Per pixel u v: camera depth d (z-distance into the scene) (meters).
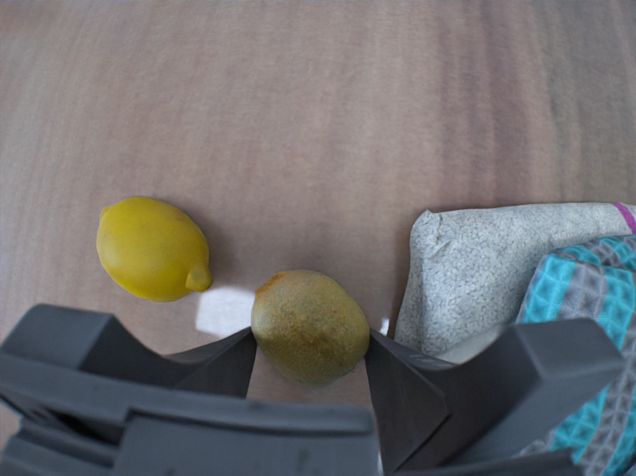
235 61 0.179
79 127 0.183
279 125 0.172
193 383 0.072
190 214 0.170
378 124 0.168
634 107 0.156
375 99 0.169
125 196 0.175
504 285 0.118
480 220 0.128
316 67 0.174
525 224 0.125
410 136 0.166
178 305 0.165
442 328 0.118
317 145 0.169
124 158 0.177
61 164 0.181
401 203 0.162
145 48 0.186
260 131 0.172
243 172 0.170
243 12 0.183
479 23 0.170
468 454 0.052
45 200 0.180
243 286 0.164
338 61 0.174
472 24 0.171
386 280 0.159
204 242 0.141
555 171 0.157
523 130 0.161
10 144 0.189
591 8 0.166
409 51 0.171
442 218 0.131
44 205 0.179
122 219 0.125
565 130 0.159
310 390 0.156
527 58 0.166
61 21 0.199
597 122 0.158
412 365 0.083
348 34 0.175
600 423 0.078
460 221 0.130
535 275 0.105
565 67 0.163
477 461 0.056
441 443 0.059
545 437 0.087
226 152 0.172
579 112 0.159
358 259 0.161
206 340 0.162
